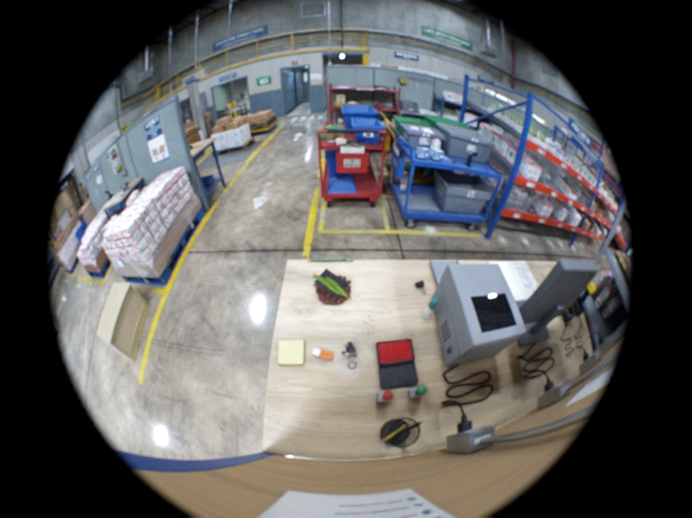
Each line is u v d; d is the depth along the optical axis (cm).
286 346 63.2
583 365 32.1
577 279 36.6
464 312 50.2
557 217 198.5
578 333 53.1
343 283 75.9
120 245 141.4
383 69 288.0
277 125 584.1
